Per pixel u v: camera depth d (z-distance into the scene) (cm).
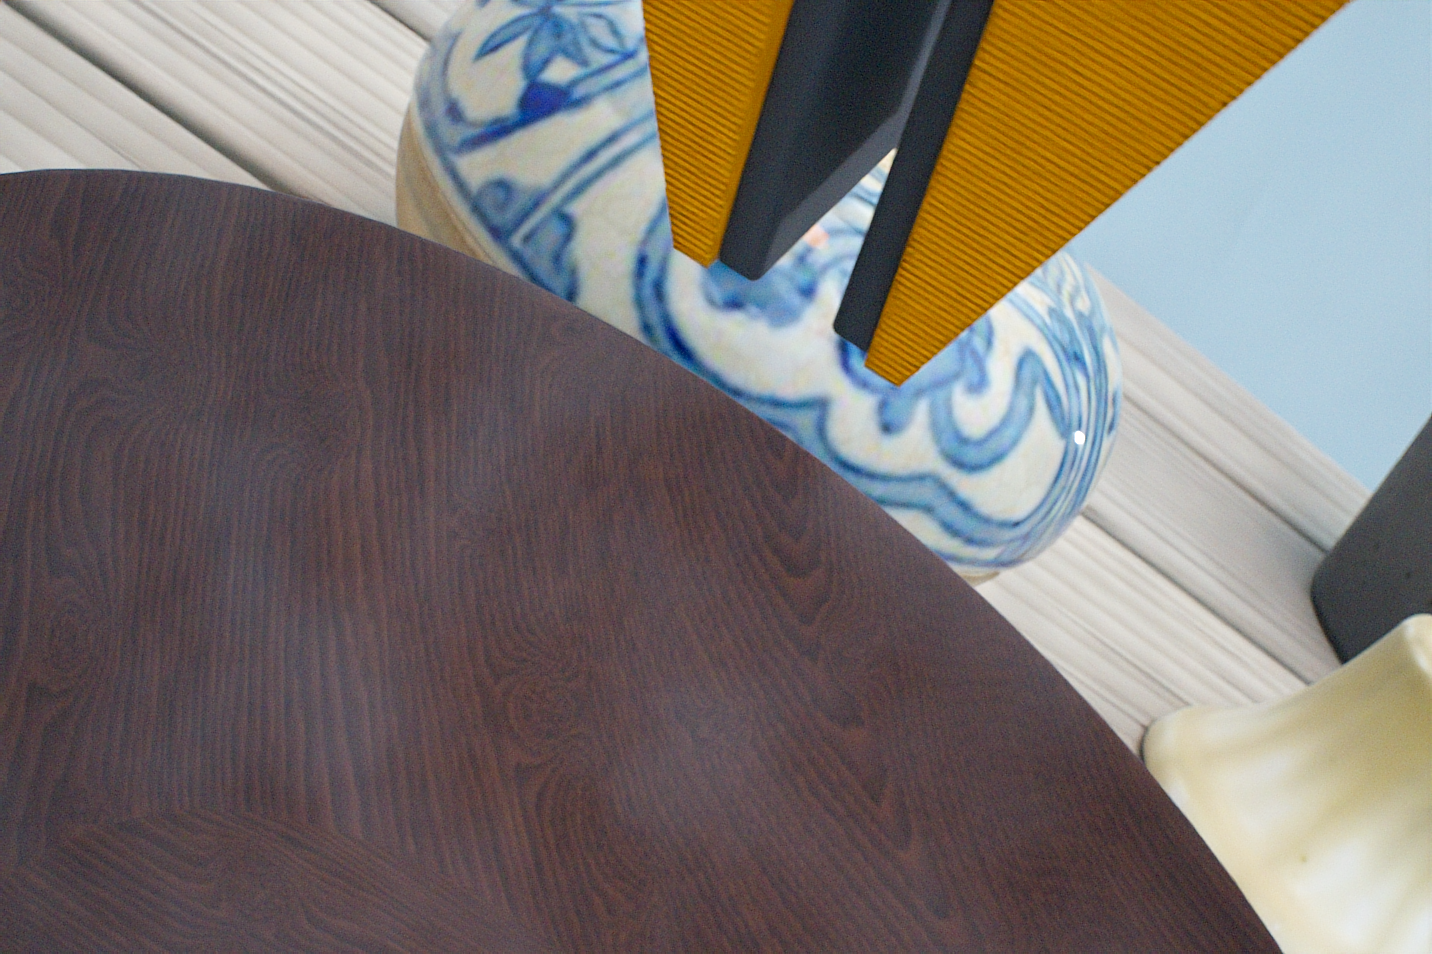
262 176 32.0
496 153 24.9
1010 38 6.3
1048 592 39.8
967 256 7.1
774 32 7.0
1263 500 56.9
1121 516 46.5
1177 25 5.9
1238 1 5.7
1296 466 62.2
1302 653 48.0
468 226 25.2
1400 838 33.3
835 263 24.2
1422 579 47.7
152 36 32.5
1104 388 27.6
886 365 7.7
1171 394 58.3
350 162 33.8
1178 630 43.2
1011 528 26.5
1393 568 48.7
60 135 28.1
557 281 24.3
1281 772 34.5
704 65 7.2
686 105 7.4
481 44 26.0
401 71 38.5
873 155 8.4
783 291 24.0
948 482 25.2
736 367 24.0
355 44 38.0
